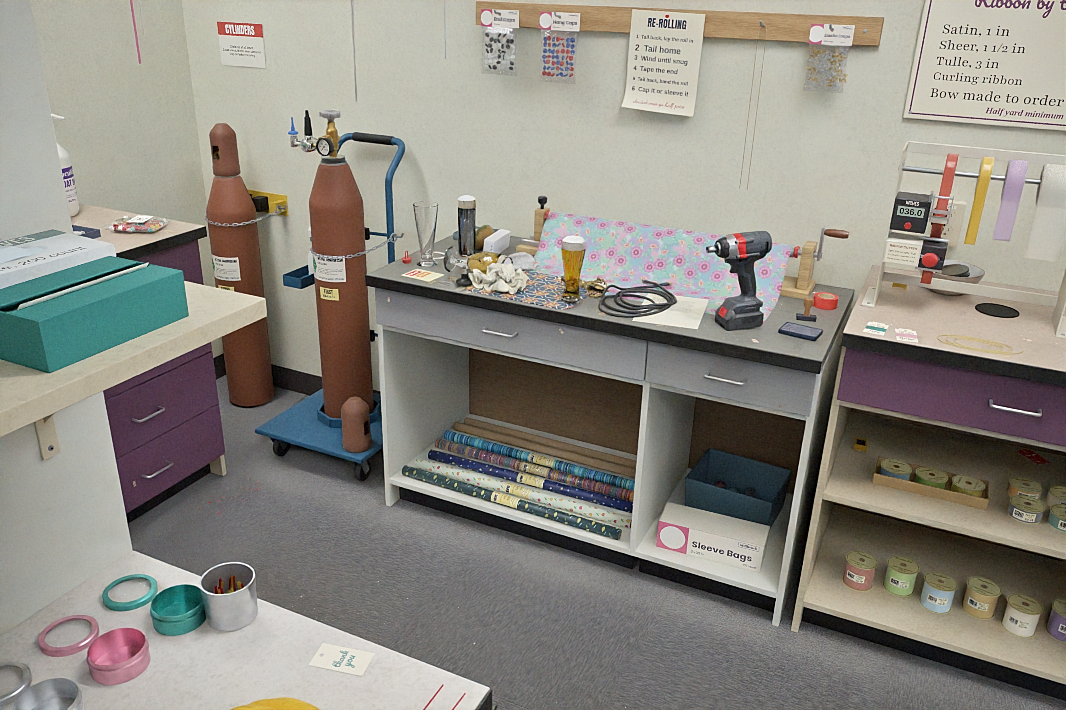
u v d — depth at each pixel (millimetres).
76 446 1156
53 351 789
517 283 2474
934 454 2457
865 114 2394
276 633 1127
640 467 2458
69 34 2896
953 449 2486
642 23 2547
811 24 2337
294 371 3686
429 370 3005
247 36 3193
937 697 2216
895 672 2293
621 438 3087
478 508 2776
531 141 2853
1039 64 2172
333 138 2847
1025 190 2291
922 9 2250
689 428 2911
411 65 2947
